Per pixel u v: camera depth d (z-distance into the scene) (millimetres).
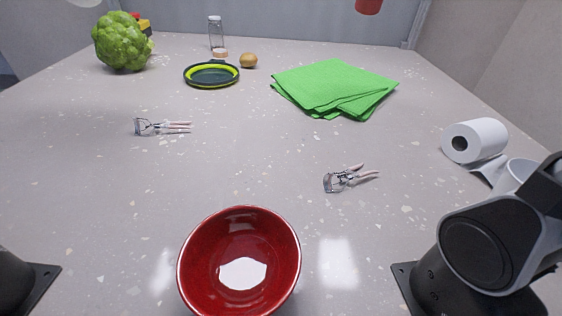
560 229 141
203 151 428
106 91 567
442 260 223
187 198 347
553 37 997
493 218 161
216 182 375
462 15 1137
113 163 389
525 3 1112
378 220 343
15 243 278
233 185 373
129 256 278
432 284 235
